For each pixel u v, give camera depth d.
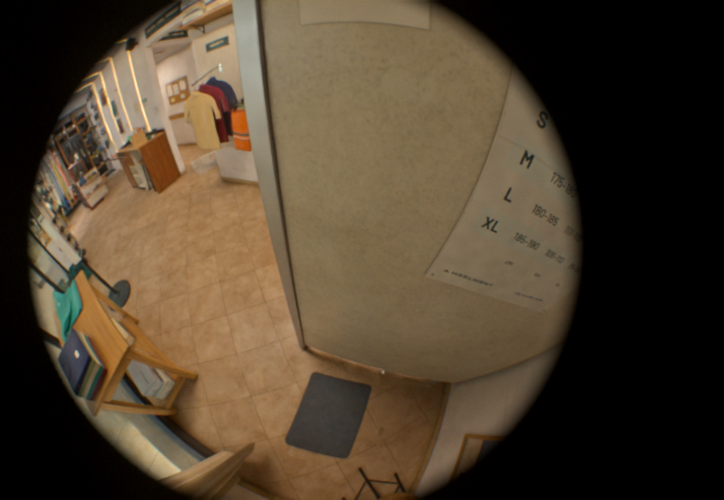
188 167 3.302
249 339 1.353
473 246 0.266
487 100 0.122
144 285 1.644
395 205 0.294
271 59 0.191
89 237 2.242
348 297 0.552
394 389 1.054
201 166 3.223
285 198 0.379
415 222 0.298
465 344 0.501
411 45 0.122
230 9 0.842
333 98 0.212
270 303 1.545
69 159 2.431
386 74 0.163
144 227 2.242
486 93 0.117
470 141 0.170
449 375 0.803
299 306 0.742
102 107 2.366
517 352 0.407
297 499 0.552
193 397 1.026
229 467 0.437
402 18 0.099
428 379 1.054
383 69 0.160
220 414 0.967
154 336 1.310
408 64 0.142
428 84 0.149
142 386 0.744
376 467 0.685
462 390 0.780
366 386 1.092
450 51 0.106
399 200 0.284
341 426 0.921
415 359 0.750
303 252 0.482
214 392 1.073
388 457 0.723
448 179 0.222
